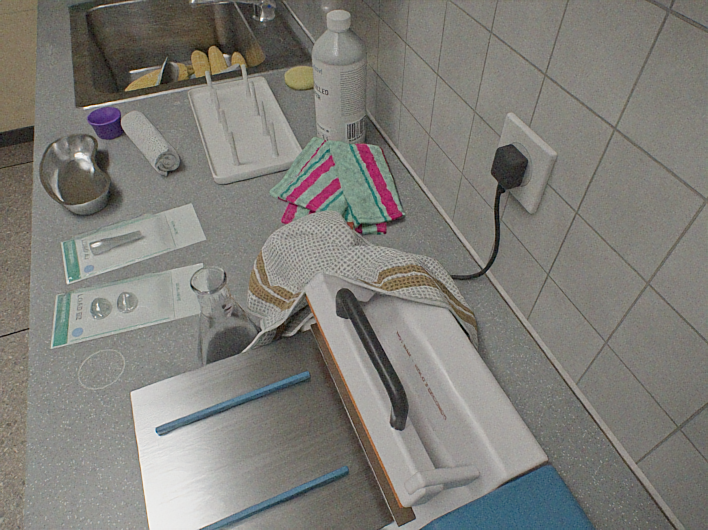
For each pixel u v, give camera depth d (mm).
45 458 549
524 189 568
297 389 525
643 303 464
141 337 651
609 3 406
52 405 589
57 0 1346
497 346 641
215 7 1421
